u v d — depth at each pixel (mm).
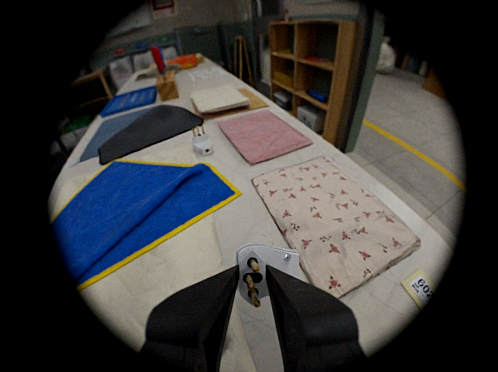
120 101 775
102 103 3034
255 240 237
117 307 179
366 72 1165
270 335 160
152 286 198
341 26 962
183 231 253
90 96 2912
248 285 102
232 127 457
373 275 186
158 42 2867
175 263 219
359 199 268
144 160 392
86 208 292
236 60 2955
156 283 201
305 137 405
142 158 399
